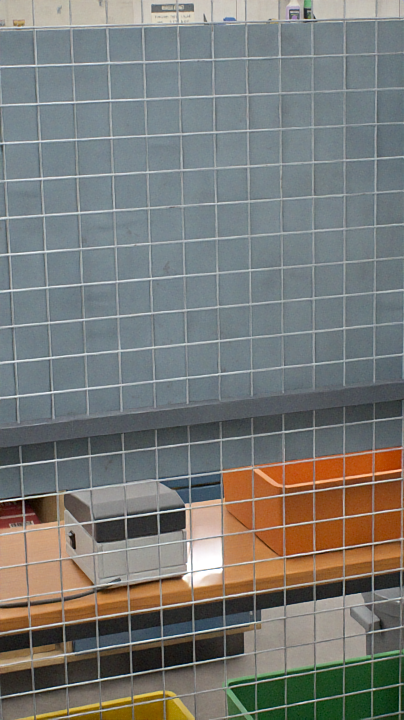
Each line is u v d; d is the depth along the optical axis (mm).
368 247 2170
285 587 2231
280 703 2732
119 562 2222
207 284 2096
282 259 2111
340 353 2194
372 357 2192
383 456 2687
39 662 3771
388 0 9938
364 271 2177
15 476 2063
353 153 2128
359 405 2225
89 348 2058
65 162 1986
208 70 2025
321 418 2208
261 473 2371
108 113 1991
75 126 1964
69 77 1962
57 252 2011
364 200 2151
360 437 2238
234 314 2121
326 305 2168
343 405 2183
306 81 2078
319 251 2144
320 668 2745
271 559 2211
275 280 2131
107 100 1968
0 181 1943
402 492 2267
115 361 2075
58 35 1945
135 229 2041
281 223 2097
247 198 2088
